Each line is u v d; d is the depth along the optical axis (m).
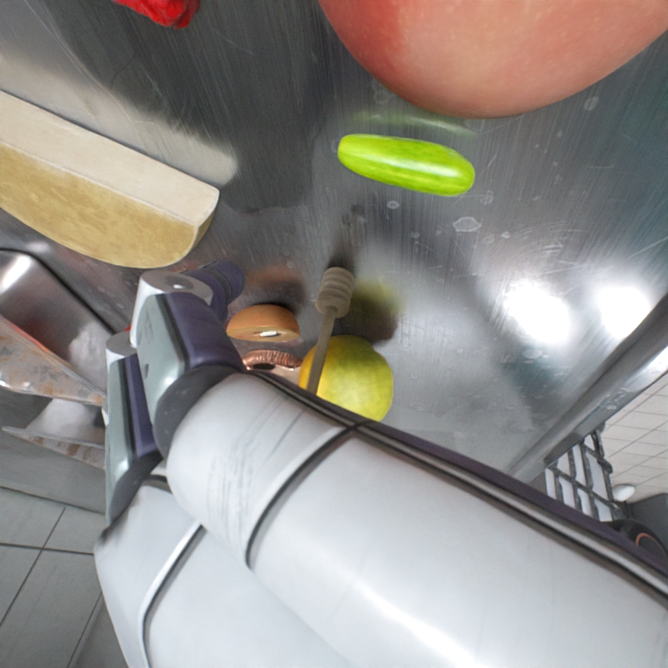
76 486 0.623
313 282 0.239
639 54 0.115
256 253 0.227
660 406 1.833
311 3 0.121
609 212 0.160
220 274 0.093
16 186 0.181
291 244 0.215
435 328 0.254
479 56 0.062
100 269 0.277
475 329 0.246
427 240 0.192
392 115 0.145
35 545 0.587
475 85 0.068
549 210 0.165
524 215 0.169
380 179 0.152
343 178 0.172
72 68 0.155
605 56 0.064
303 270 0.232
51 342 0.284
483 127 0.142
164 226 0.181
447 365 0.290
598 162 0.144
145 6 0.107
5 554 0.543
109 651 0.689
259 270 0.240
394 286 0.227
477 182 0.161
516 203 0.165
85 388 0.362
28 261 0.270
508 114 0.080
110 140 0.179
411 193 0.172
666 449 2.204
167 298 0.065
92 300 0.320
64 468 0.598
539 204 0.163
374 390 0.249
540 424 0.343
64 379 0.369
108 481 0.078
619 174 0.146
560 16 0.056
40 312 0.276
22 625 0.577
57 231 0.206
